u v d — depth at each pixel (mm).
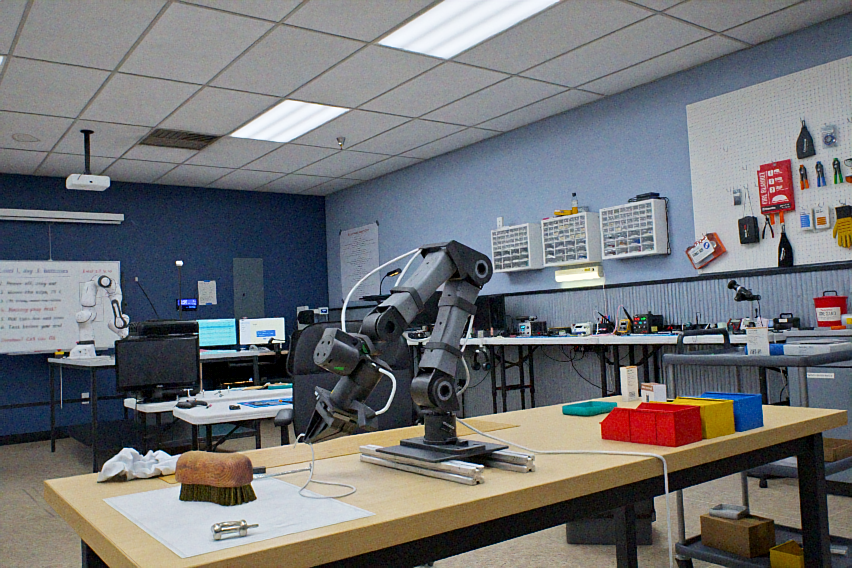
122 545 990
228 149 6961
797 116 4580
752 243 4828
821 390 3936
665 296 5374
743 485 2959
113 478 1462
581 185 6058
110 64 4633
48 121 5780
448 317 1464
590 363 5958
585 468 1353
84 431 6327
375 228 8642
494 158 6934
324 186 9030
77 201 7854
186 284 8488
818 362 2348
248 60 4684
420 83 5300
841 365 3851
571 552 3203
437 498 1177
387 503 1160
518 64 4995
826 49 4452
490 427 1911
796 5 4190
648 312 5290
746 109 4857
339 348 1287
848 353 2477
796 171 4587
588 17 4253
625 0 4028
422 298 1408
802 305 4564
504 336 6348
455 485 1265
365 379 1323
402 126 6440
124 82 4978
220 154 7143
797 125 4581
